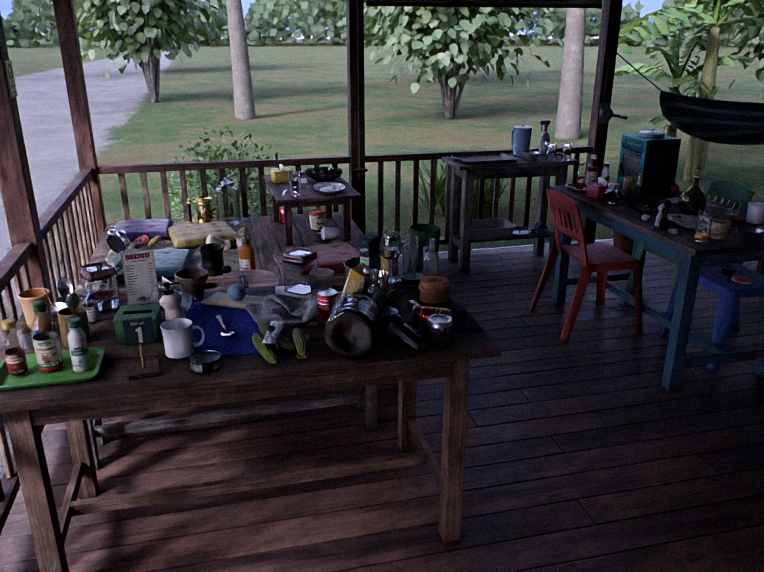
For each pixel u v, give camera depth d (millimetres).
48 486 1904
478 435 2902
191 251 3810
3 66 2582
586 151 5187
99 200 4447
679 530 2348
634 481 2604
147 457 2751
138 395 1788
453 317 2217
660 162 3959
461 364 2056
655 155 3933
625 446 2824
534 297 4167
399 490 2552
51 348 1825
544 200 5093
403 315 2243
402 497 2514
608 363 3534
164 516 2415
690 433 2917
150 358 1946
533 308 4214
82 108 4234
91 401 1763
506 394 3230
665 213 3184
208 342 2038
